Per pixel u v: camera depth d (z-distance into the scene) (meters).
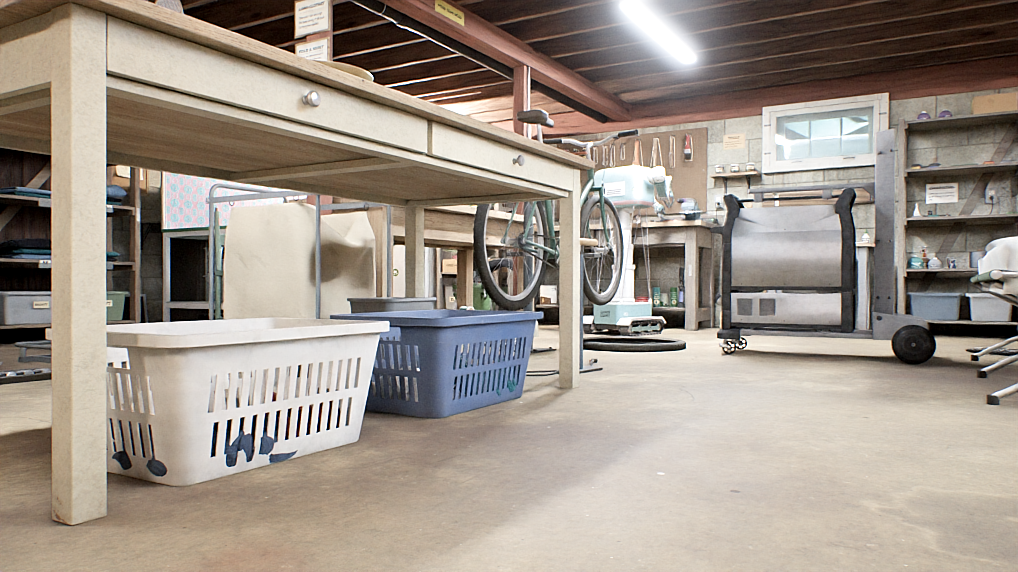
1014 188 5.482
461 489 1.330
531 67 5.301
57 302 1.139
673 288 6.457
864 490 1.331
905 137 5.766
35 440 1.737
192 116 1.491
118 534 1.086
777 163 6.304
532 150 2.338
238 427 1.421
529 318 2.350
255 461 1.471
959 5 4.542
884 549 1.033
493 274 7.646
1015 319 5.483
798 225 3.831
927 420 2.029
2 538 1.067
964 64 5.637
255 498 1.271
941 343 4.786
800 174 6.239
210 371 1.347
